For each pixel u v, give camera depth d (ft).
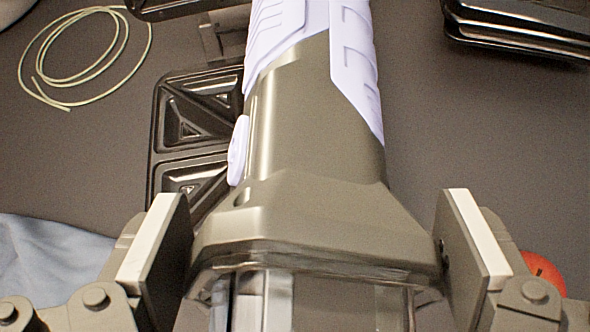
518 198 1.210
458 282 0.338
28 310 0.257
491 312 0.281
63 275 1.164
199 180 1.237
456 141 1.323
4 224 1.211
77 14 1.867
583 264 1.090
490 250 0.309
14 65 1.766
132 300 0.292
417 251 0.342
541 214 1.177
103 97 1.585
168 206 0.371
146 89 1.574
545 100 1.356
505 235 0.344
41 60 1.733
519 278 0.276
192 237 0.418
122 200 1.360
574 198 1.185
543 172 1.237
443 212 0.383
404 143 1.341
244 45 1.425
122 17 1.785
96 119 1.537
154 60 1.642
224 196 1.191
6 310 0.249
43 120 1.574
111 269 0.320
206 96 1.382
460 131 1.338
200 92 1.388
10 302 0.255
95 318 0.255
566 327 0.255
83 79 1.649
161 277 0.325
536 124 1.318
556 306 0.251
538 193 1.208
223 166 1.233
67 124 1.546
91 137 1.500
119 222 1.324
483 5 1.234
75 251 1.220
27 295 1.165
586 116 1.309
